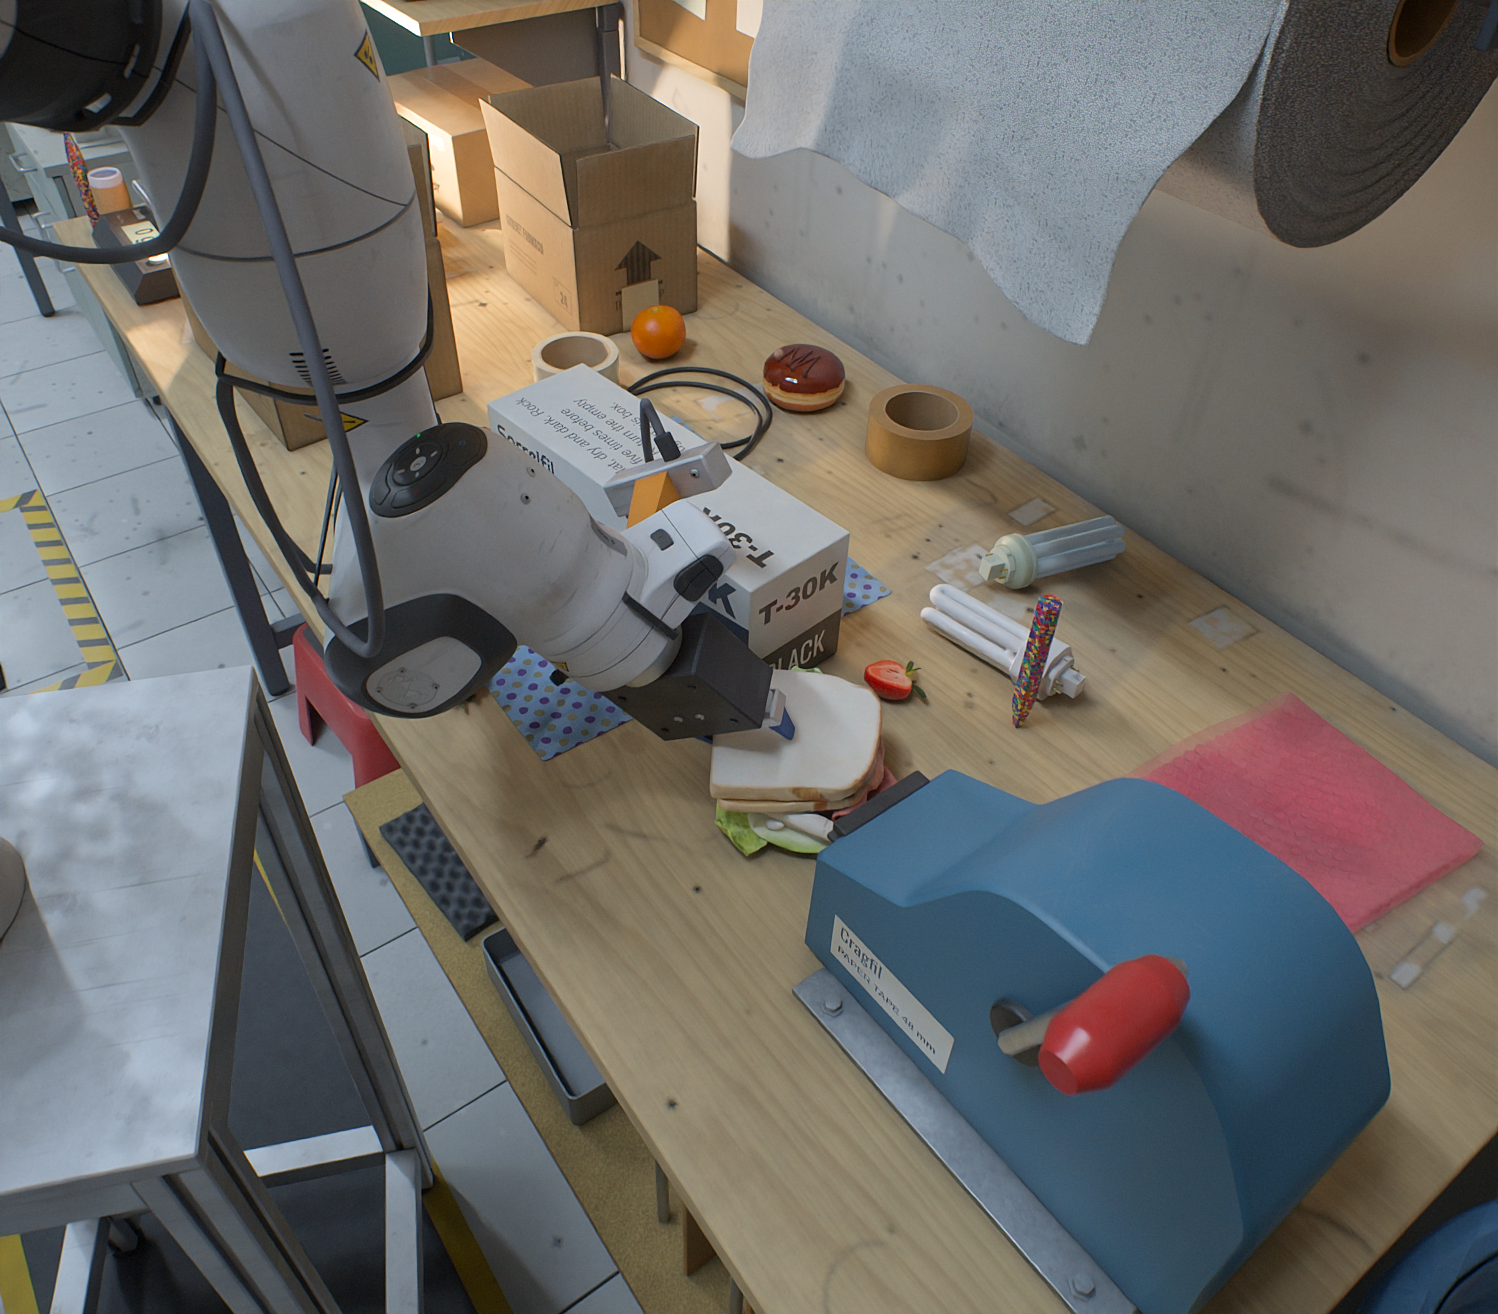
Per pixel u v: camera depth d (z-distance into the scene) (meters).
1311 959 0.516
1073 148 0.610
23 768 0.825
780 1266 0.620
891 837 0.682
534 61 1.455
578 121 1.392
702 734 0.787
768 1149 0.665
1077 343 0.651
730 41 1.316
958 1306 0.607
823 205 1.307
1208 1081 0.481
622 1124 1.411
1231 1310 0.608
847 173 1.254
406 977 1.728
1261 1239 0.532
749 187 1.409
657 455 0.948
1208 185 0.617
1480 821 0.847
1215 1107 0.482
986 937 0.572
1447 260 0.788
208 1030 0.682
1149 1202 0.550
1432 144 0.663
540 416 0.988
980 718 0.914
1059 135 0.615
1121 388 1.060
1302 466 0.939
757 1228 0.634
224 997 0.723
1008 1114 0.626
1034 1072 0.587
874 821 0.701
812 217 1.332
